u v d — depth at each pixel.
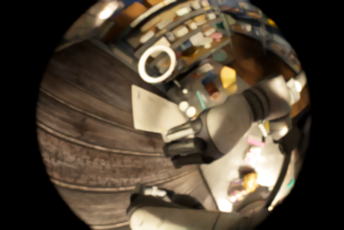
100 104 0.233
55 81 0.082
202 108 0.622
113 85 0.339
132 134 0.286
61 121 0.093
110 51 0.494
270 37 0.631
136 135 0.299
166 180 0.265
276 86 0.077
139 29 0.920
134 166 0.213
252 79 1.151
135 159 0.232
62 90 0.109
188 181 0.350
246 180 0.264
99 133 0.183
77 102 0.155
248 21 0.825
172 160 0.125
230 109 0.101
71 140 0.104
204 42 1.128
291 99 0.119
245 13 0.508
